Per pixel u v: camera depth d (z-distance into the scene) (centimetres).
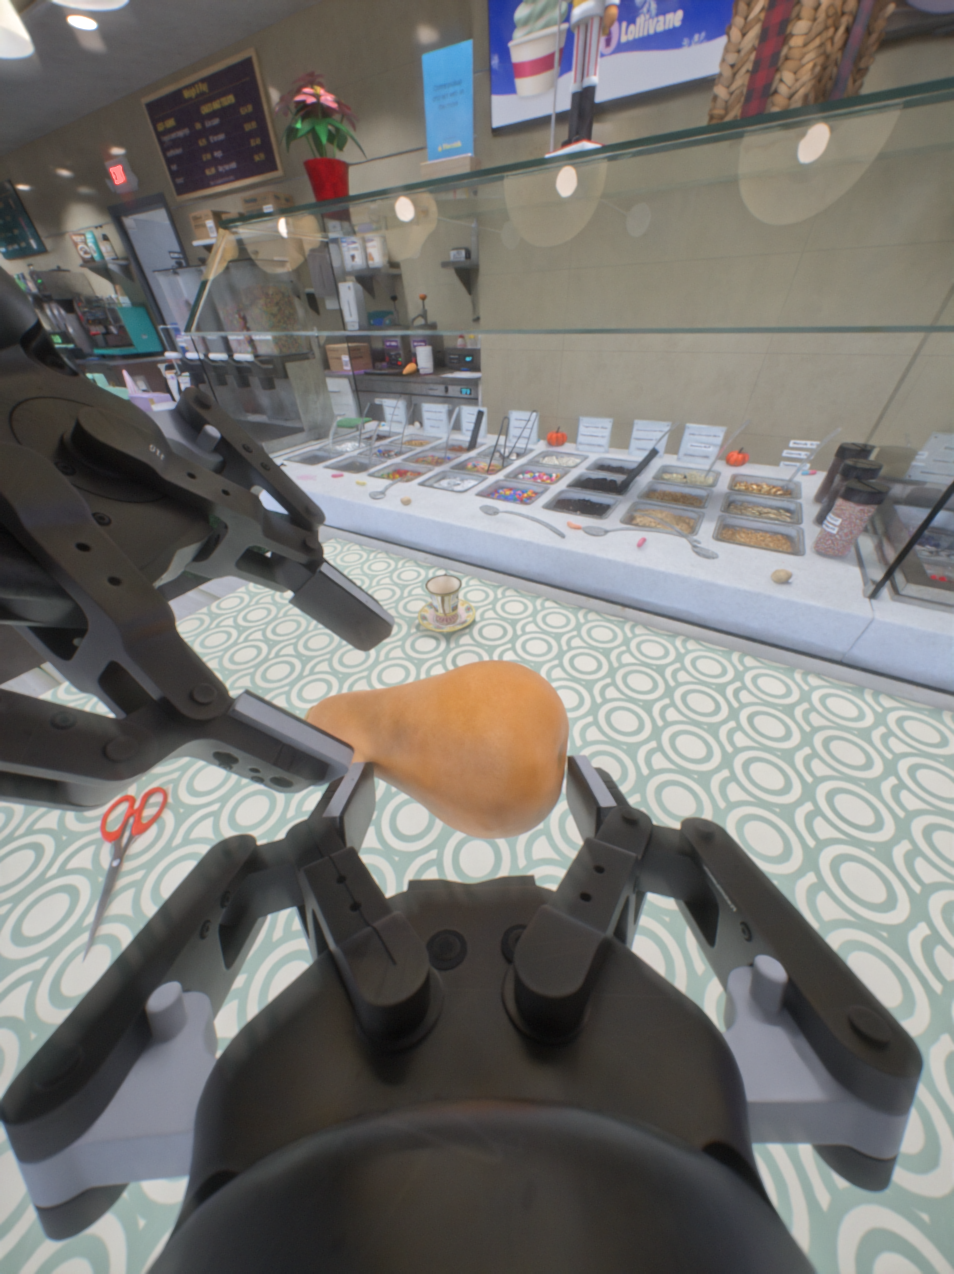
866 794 49.1
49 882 44.2
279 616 81.5
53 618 9.1
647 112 160.6
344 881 8.7
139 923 40.9
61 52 282.6
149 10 247.1
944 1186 27.5
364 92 259.1
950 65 125.6
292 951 38.8
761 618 73.7
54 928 40.8
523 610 80.6
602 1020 6.5
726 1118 5.4
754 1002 7.3
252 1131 5.3
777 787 50.1
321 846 10.6
